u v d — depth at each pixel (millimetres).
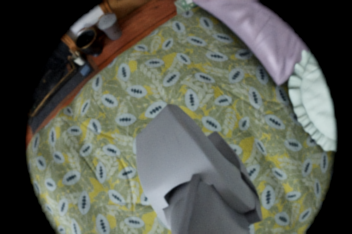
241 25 421
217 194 99
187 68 495
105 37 1328
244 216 110
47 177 483
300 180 438
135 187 468
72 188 477
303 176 441
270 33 384
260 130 467
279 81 451
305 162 451
